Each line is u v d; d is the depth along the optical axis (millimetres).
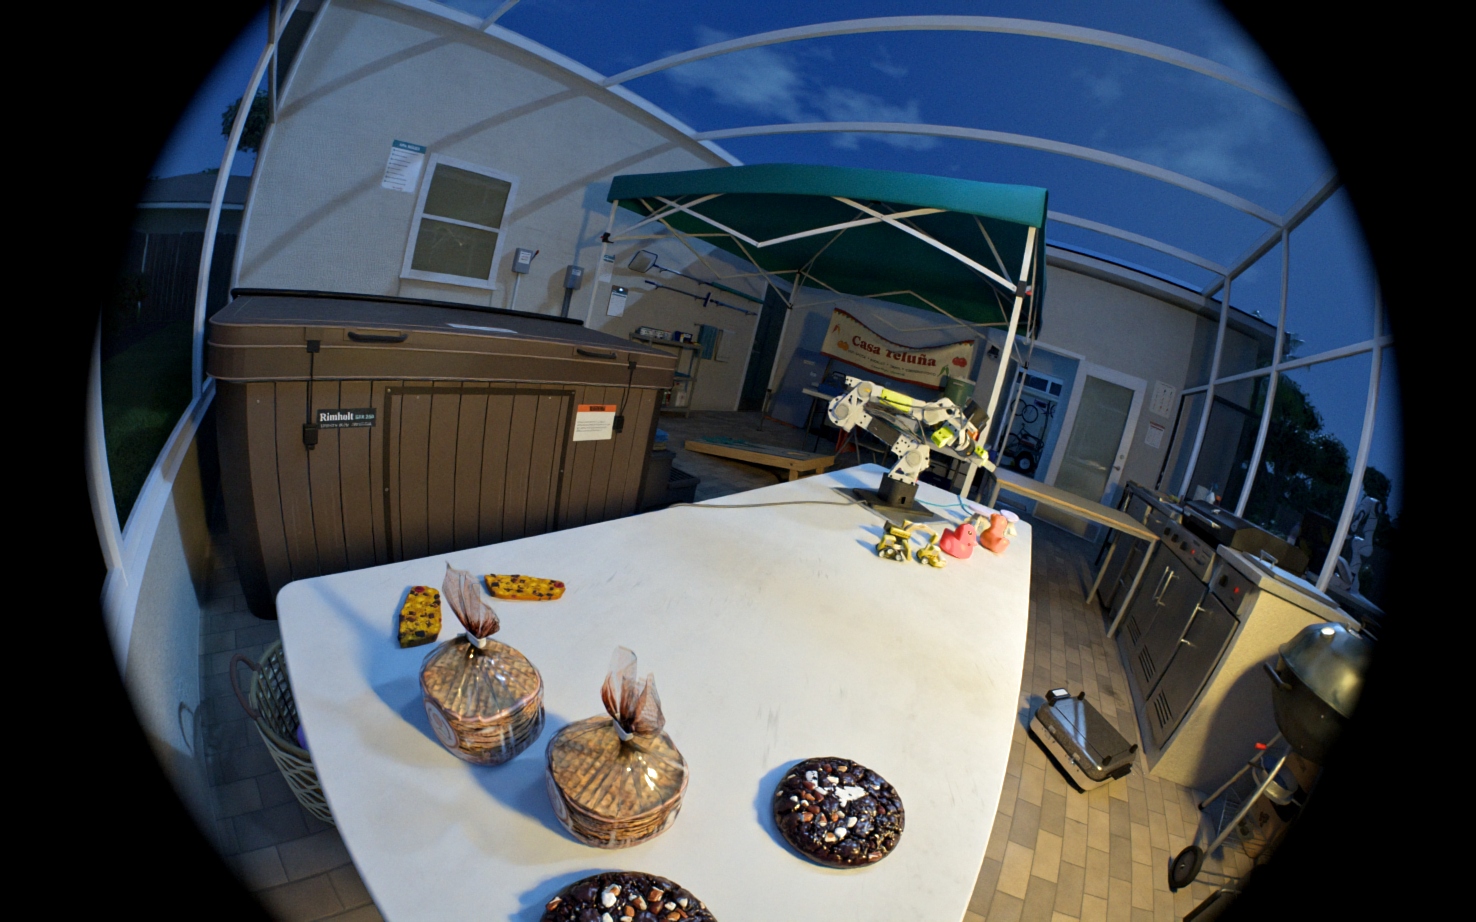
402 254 2795
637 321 5091
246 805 397
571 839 238
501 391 1472
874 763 373
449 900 156
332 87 1691
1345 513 858
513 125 3042
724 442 4190
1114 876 687
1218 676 974
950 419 1151
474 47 2387
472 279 3375
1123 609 2200
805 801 301
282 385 845
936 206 1896
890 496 1208
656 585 608
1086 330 4588
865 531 1018
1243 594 990
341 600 363
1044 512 4999
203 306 981
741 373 7047
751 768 347
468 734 256
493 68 2621
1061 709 1325
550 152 3442
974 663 571
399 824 190
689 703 411
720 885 230
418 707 294
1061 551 3941
